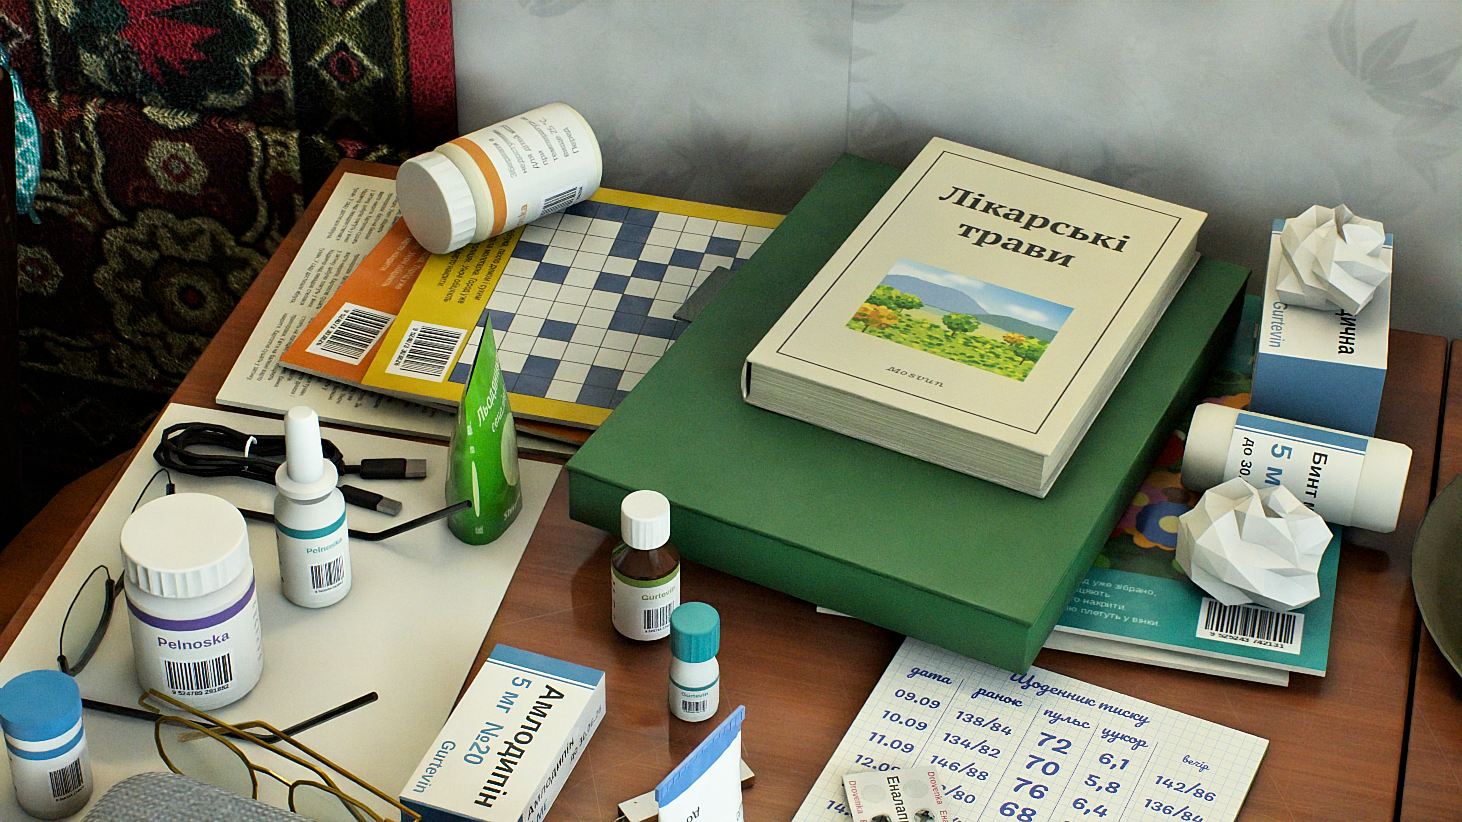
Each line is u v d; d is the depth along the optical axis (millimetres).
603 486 1256
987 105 1464
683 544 1253
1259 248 1473
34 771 1127
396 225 1477
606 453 1266
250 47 1552
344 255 1465
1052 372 1285
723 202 1545
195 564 1151
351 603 1256
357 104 1556
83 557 1277
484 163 1427
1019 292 1336
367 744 1184
